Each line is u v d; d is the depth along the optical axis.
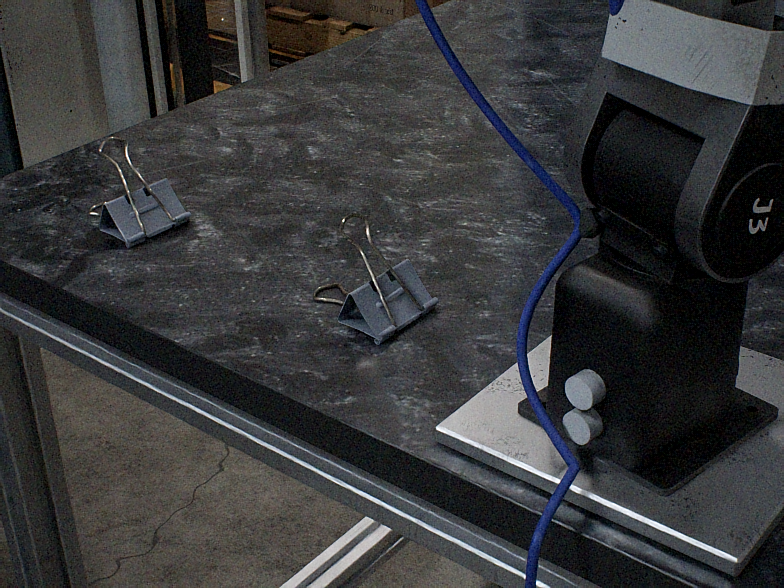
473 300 0.685
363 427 0.580
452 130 0.914
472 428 0.559
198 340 0.654
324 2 3.388
